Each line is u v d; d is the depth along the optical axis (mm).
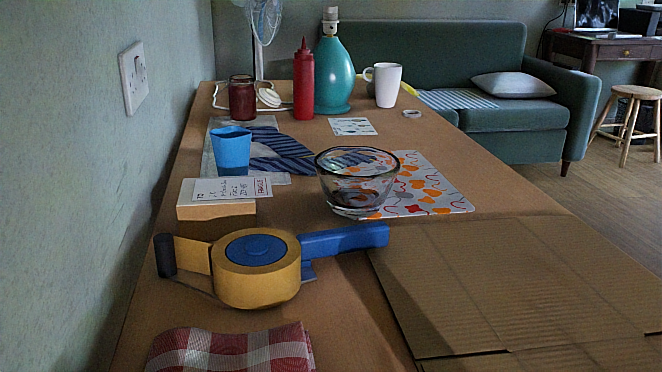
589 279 634
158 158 935
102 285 548
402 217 796
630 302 591
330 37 1297
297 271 586
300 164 984
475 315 562
